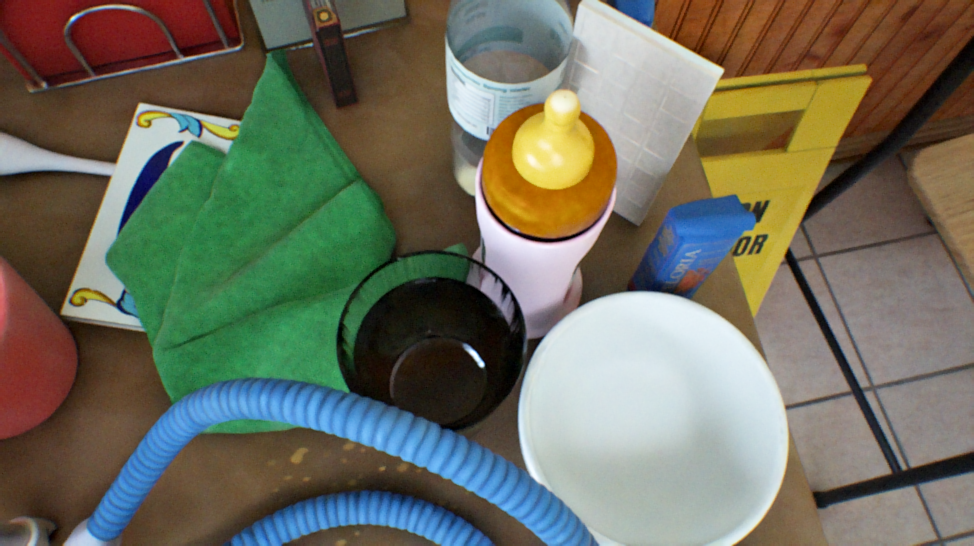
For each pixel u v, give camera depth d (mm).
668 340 387
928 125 1294
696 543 324
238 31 489
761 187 778
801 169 763
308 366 375
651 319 376
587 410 393
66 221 439
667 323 375
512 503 262
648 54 324
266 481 381
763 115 770
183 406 296
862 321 1216
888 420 1152
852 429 1142
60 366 375
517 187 277
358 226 418
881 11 935
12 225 437
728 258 441
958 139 824
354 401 261
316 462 386
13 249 430
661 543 342
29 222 438
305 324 386
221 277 404
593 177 279
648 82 339
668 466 383
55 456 383
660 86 336
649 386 400
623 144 390
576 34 342
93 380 400
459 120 380
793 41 954
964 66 668
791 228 852
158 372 403
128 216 424
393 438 254
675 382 399
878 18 952
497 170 280
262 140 450
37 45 449
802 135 719
